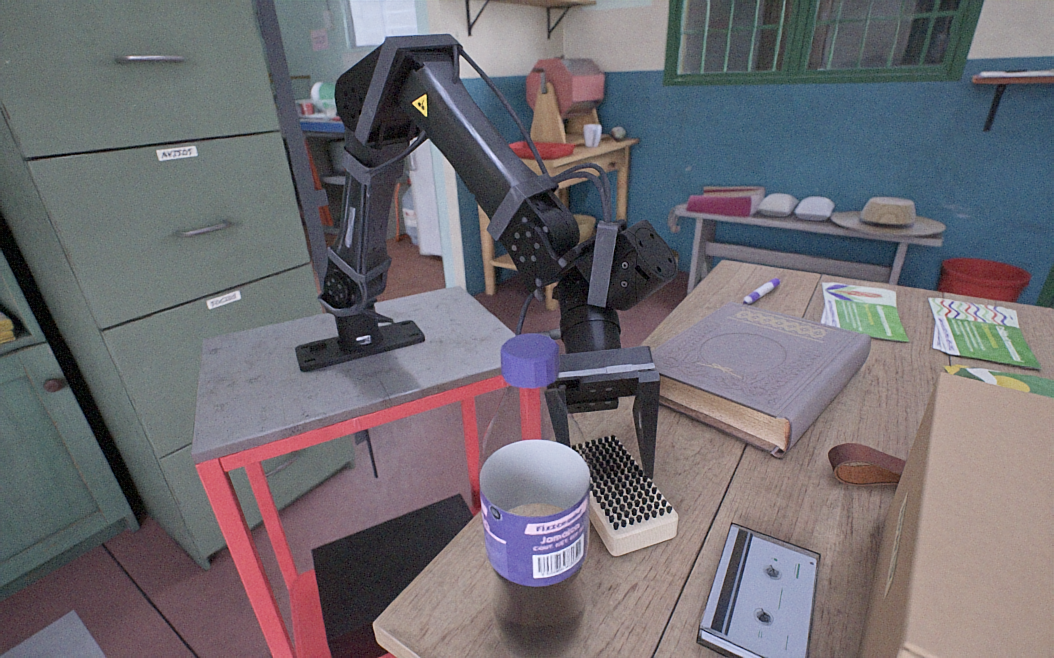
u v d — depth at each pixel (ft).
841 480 1.643
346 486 5.142
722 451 1.808
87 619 3.952
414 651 1.218
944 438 1.060
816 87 7.846
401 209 13.060
